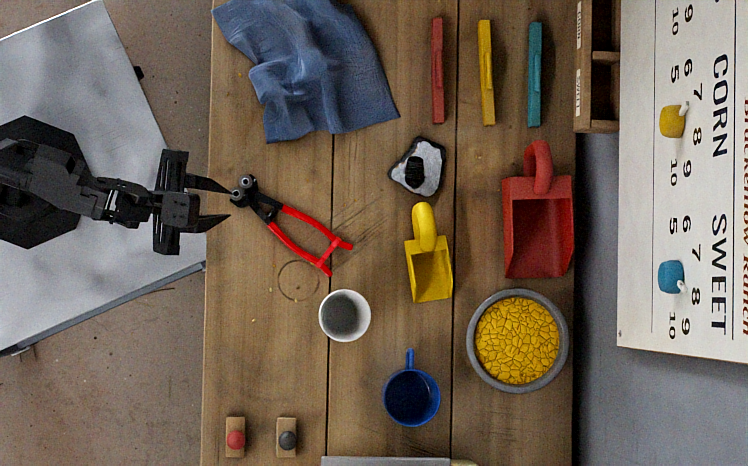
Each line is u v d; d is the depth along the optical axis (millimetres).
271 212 2256
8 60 2343
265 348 2256
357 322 2239
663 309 1835
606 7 2162
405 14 2305
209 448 2240
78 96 2351
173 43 3164
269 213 2256
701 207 1699
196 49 3168
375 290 2278
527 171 2287
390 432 2270
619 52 2100
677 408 1826
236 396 2248
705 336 1673
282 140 2268
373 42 2297
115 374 3116
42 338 2904
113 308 3123
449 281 2255
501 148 2310
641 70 1960
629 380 2044
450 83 2307
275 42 2280
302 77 2254
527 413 2293
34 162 1933
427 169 2273
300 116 2256
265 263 2263
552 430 2296
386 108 2293
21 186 1946
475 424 2284
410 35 2304
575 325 2364
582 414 2303
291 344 2261
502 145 2310
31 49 2347
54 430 3097
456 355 2286
